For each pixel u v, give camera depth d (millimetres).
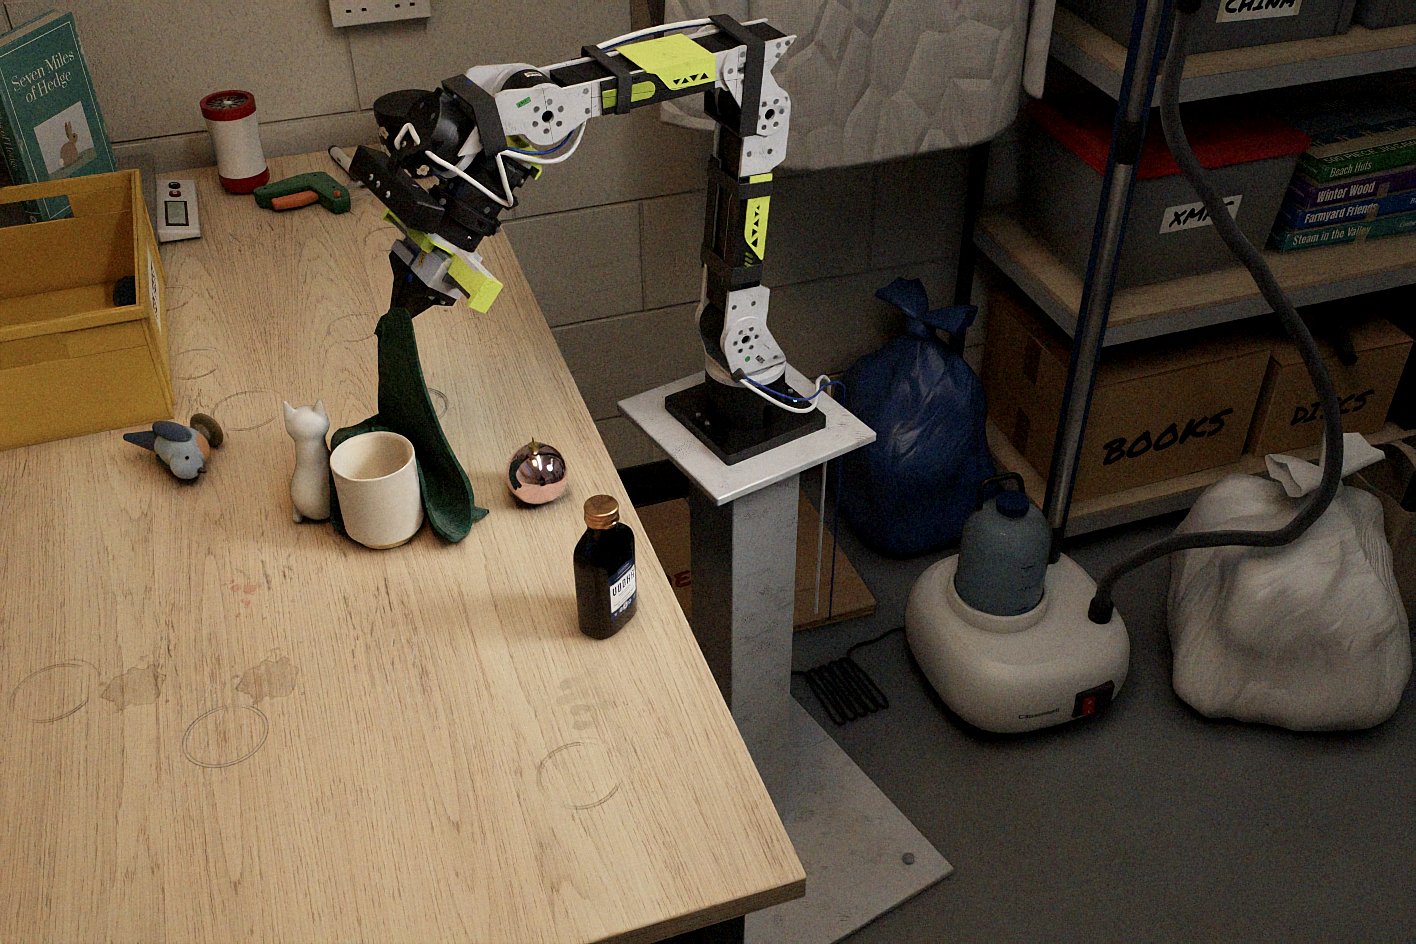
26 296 1762
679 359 2616
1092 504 2604
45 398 1489
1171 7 2044
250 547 1379
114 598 1320
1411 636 2493
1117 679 2242
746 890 1060
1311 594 2141
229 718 1199
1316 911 2037
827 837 2127
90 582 1338
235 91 1964
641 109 2289
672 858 1083
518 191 2302
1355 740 2299
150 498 1442
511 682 1233
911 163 2530
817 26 1890
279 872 1073
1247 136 2311
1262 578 2154
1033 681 2175
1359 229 2504
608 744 1176
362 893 1058
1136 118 1882
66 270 1763
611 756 1165
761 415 1594
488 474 1474
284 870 1074
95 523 1409
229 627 1289
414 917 1041
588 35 2184
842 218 2551
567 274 2426
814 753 2260
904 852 2105
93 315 1447
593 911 1045
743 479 1552
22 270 1744
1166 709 2353
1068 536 2604
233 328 1708
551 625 1291
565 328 2491
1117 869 2095
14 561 1363
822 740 2282
